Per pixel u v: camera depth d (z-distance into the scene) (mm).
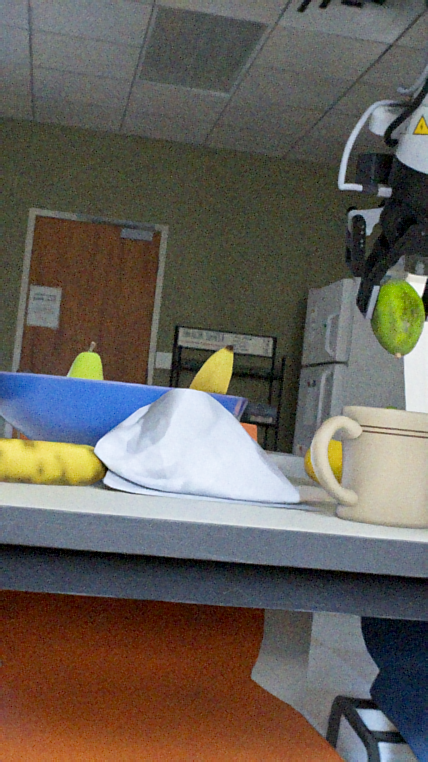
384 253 923
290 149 7394
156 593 739
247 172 7573
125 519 687
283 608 754
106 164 7407
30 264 7309
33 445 850
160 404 899
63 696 1257
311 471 1243
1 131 7290
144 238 7384
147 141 7457
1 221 7281
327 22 5038
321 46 5332
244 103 6415
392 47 5246
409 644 1559
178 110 6708
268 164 7600
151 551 689
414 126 856
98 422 1008
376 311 955
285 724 1227
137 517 689
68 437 1036
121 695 1289
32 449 847
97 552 733
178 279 7478
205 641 1414
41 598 1389
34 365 7302
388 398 5938
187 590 743
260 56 5569
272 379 7433
